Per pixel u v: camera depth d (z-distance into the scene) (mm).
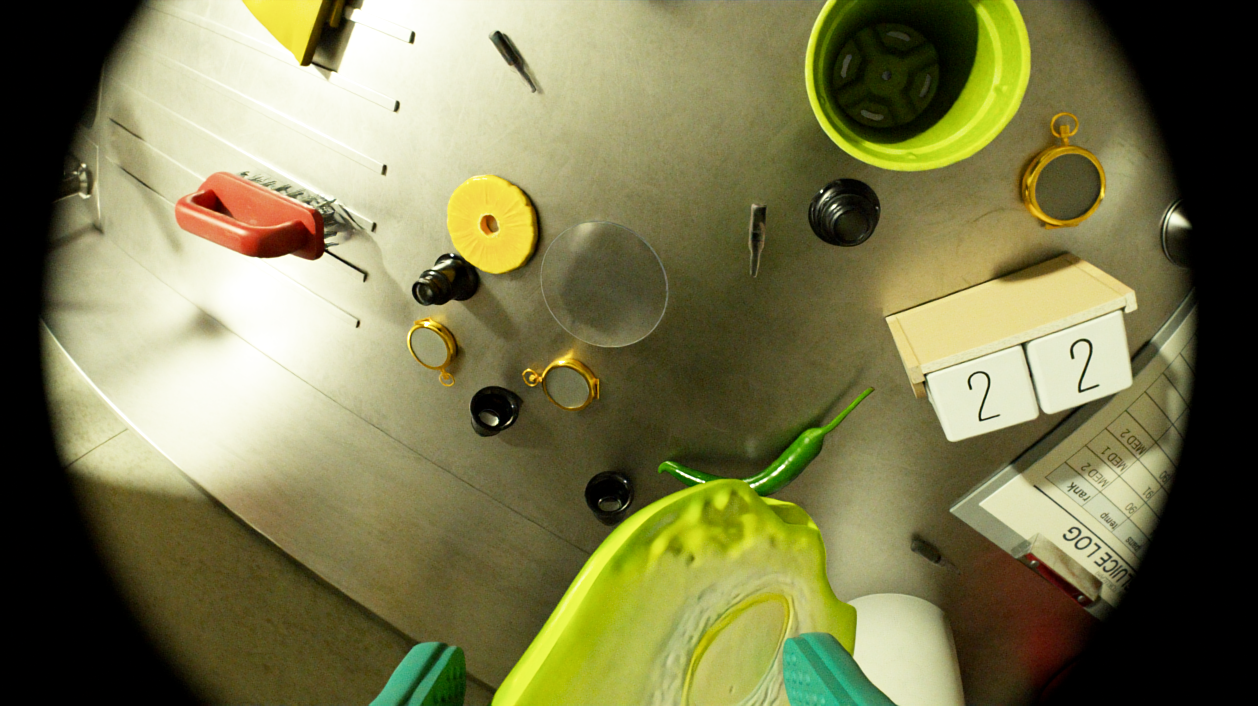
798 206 316
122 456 388
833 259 321
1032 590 364
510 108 349
